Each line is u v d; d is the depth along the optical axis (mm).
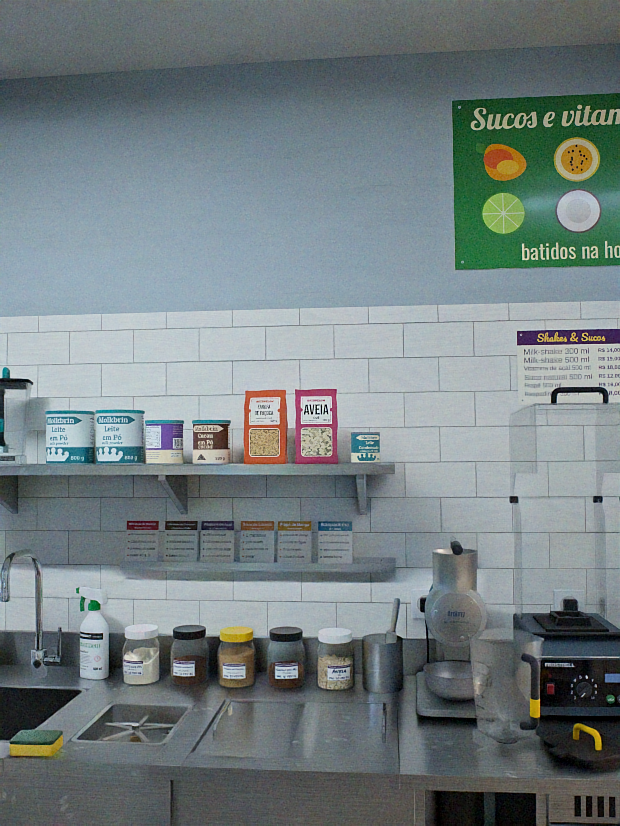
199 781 1516
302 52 2169
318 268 2181
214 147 2227
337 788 1488
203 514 2183
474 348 2124
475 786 1440
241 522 2169
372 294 2162
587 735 1581
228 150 2222
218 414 2191
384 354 2149
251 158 2214
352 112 2189
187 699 1903
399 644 1963
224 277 2208
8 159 2292
